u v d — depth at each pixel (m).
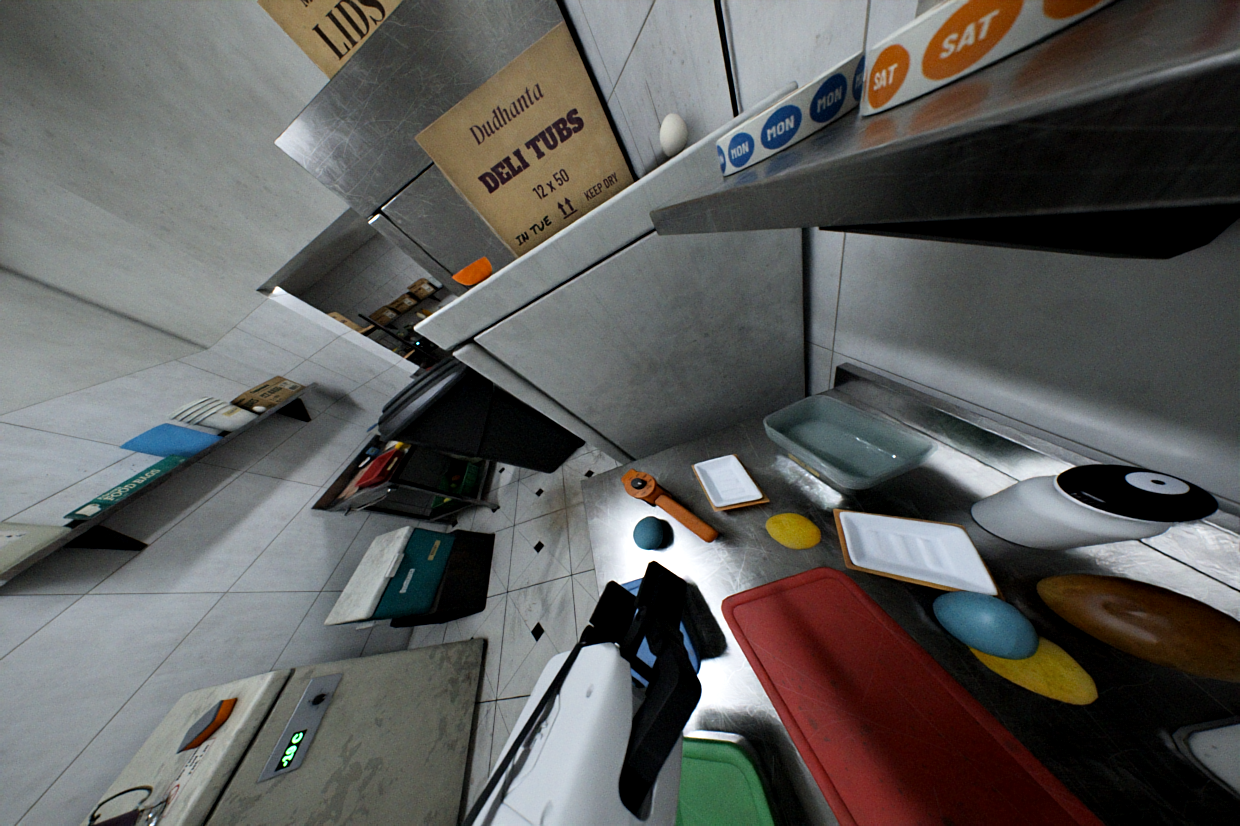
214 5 0.815
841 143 0.101
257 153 1.049
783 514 0.434
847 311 0.449
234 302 1.428
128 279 1.285
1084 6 0.073
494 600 1.437
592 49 0.567
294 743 0.728
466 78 0.586
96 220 1.120
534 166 0.422
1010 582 0.293
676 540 0.490
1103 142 0.050
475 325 0.429
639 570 0.482
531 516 1.761
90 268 1.233
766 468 0.507
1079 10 0.073
